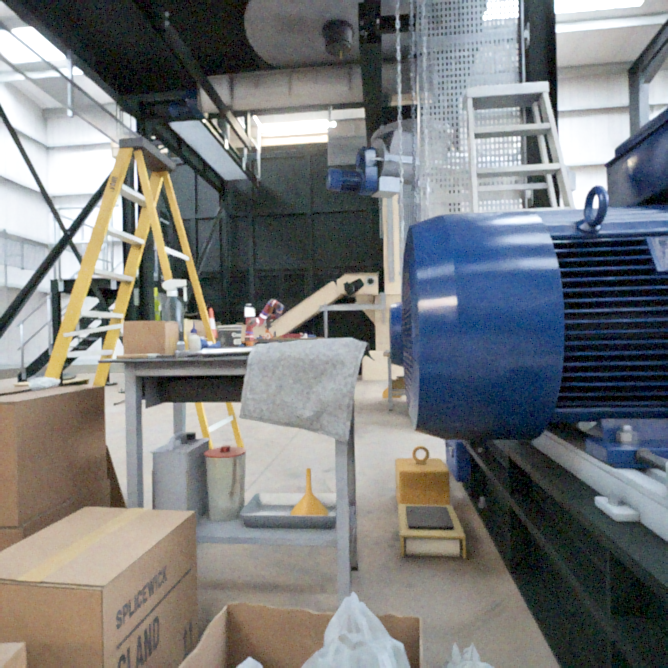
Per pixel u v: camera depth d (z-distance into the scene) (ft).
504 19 8.922
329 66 15.522
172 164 10.049
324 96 15.745
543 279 3.344
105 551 3.099
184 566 3.615
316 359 4.024
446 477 6.664
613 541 2.705
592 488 3.601
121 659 2.804
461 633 4.039
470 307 3.358
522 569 5.004
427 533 5.339
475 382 3.436
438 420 3.746
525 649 3.816
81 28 16.003
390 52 15.031
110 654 2.708
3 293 35.913
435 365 3.465
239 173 30.274
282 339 25.607
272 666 2.786
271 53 14.951
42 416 4.036
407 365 4.370
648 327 3.383
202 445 4.960
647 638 2.615
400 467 6.864
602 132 35.949
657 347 3.396
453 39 9.024
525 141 8.721
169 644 3.370
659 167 3.912
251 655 2.811
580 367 3.494
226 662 2.812
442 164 9.041
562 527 4.120
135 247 10.288
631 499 3.039
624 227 3.525
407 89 15.356
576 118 36.157
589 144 36.051
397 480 7.014
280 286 32.272
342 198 31.820
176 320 5.252
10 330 36.511
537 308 3.309
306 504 4.739
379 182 14.846
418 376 3.564
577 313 3.358
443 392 3.531
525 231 3.587
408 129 14.514
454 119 9.019
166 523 3.556
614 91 35.861
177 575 3.507
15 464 3.728
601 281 3.369
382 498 7.455
